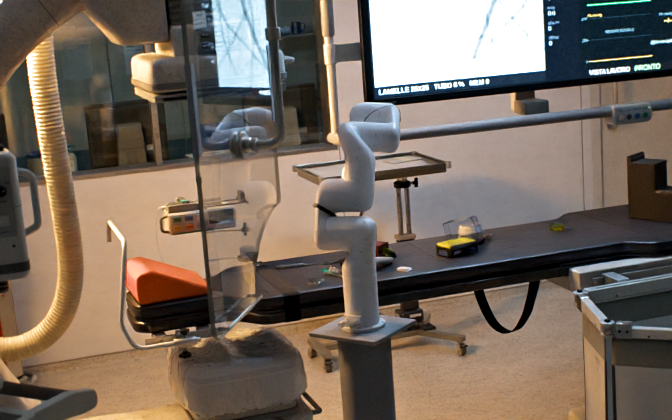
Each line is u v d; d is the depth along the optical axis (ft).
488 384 16.775
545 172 20.944
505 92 13.891
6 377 11.337
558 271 12.527
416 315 18.429
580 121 20.997
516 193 20.827
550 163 20.946
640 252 12.688
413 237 18.225
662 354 10.640
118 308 18.839
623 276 12.160
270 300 11.526
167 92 11.189
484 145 20.456
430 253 12.807
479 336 19.007
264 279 12.206
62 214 12.215
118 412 16.703
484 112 20.346
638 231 13.128
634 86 21.246
